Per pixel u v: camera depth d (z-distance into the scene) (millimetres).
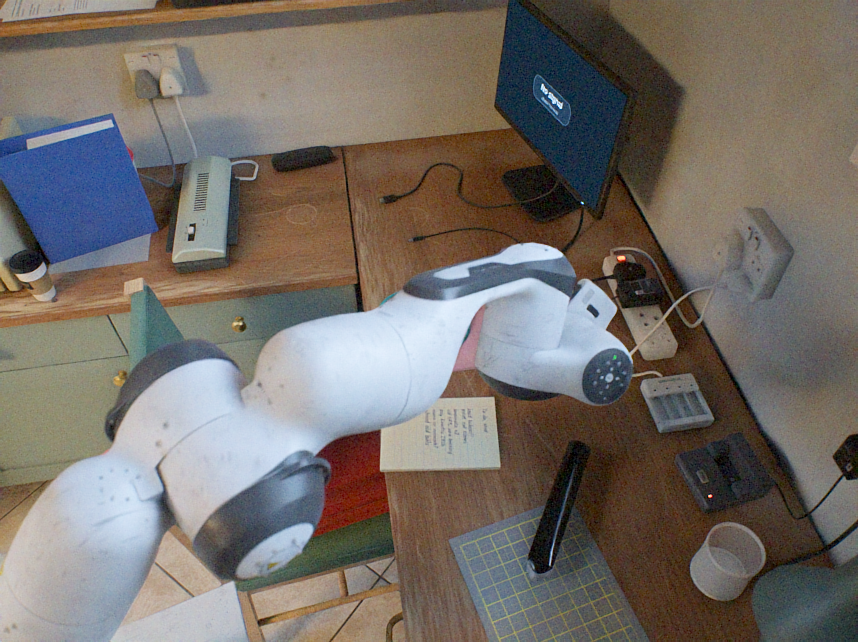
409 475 1222
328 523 1380
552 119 1551
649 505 1175
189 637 1022
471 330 1436
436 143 1883
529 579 1093
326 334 583
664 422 1252
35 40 1576
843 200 993
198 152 1849
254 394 580
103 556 522
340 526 1418
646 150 1621
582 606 1064
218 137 1825
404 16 1665
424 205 1711
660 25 1473
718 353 1408
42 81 1647
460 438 1260
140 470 557
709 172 1351
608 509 1172
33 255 1462
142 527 539
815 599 692
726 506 1158
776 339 1201
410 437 1264
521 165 1810
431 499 1191
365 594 1615
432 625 1053
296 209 1712
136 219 1618
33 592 535
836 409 1067
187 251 1517
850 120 959
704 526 1148
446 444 1252
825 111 1006
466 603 1074
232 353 1706
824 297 1061
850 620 672
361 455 1422
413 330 644
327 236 1643
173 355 596
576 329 852
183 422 558
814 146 1040
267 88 1746
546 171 1770
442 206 1707
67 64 1627
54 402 1751
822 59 999
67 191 1497
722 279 1355
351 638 1750
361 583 1842
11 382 1662
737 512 1163
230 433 554
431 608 1070
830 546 1037
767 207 1177
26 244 1583
